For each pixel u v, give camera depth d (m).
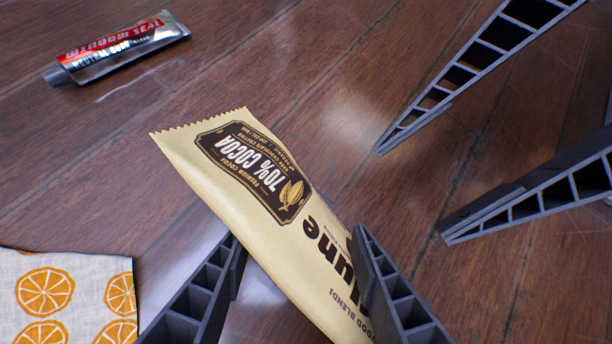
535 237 0.239
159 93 0.220
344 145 0.236
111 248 0.171
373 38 0.297
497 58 0.092
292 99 0.244
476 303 0.205
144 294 0.165
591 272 0.236
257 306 0.175
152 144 0.202
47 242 0.166
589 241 0.249
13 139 0.184
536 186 0.087
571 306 0.220
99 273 0.157
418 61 0.297
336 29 0.291
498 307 0.207
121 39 0.209
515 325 0.204
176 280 0.171
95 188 0.183
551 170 0.090
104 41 0.204
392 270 0.095
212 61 0.242
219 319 0.080
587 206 0.265
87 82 0.206
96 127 0.199
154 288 0.167
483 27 0.089
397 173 0.236
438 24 0.331
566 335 0.209
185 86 0.227
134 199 0.185
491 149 0.269
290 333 0.173
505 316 0.205
